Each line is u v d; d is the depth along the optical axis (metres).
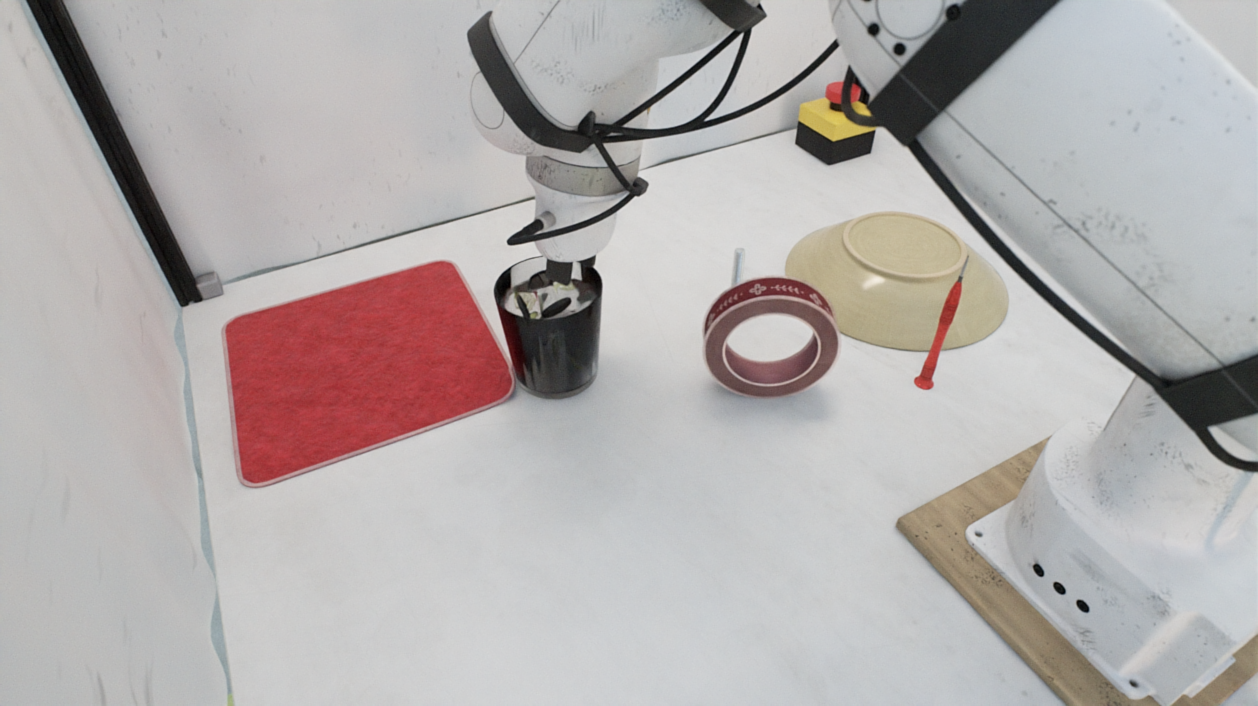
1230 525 0.376
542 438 0.570
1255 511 0.407
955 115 0.235
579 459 0.554
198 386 0.618
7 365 0.306
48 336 0.350
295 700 0.421
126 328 0.501
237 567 0.487
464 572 0.483
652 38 0.356
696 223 0.798
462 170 0.782
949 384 0.608
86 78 0.558
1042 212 0.237
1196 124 0.204
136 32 0.578
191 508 0.504
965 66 0.222
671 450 0.559
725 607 0.462
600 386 0.612
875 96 0.247
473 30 0.400
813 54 0.916
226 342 0.657
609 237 0.533
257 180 0.688
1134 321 0.243
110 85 0.587
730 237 0.776
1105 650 0.411
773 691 0.422
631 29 0.349
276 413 0.590
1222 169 0.206
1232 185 0.206
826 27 0.901
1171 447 0.362
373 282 0.722
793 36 0.888
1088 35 0.206
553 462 0.552
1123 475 0.392
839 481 0.535
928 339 0.637
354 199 0.745
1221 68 0.203
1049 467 0.433
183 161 0.650
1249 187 0.205
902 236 0.699
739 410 0.589
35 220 0.393
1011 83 0.219
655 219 0.805
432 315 0.682
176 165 0.648
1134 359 0.250
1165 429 0.362
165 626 0.367
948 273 0.650
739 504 0.521
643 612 0.460
